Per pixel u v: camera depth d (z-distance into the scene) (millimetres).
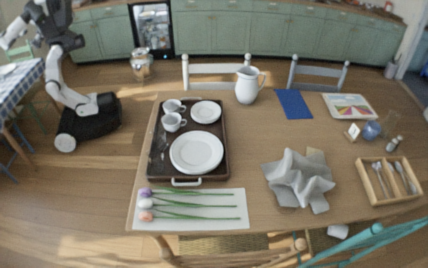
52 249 1243
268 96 1226
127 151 1897
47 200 1511
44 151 1864
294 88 1369
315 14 2513
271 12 2526
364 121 1100
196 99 1197
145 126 2115
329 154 942
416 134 2081
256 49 2908
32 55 1735
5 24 1733
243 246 947
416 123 2218
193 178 822
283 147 970
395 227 573
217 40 2809
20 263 1113
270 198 799
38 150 1869
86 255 1254
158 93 1235
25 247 1209
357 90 2633
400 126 2170
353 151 952
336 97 1210
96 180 1678
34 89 1836
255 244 952
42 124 2128
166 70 2834
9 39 992
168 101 1083
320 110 1153
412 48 2513
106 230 1396
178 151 902
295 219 737
